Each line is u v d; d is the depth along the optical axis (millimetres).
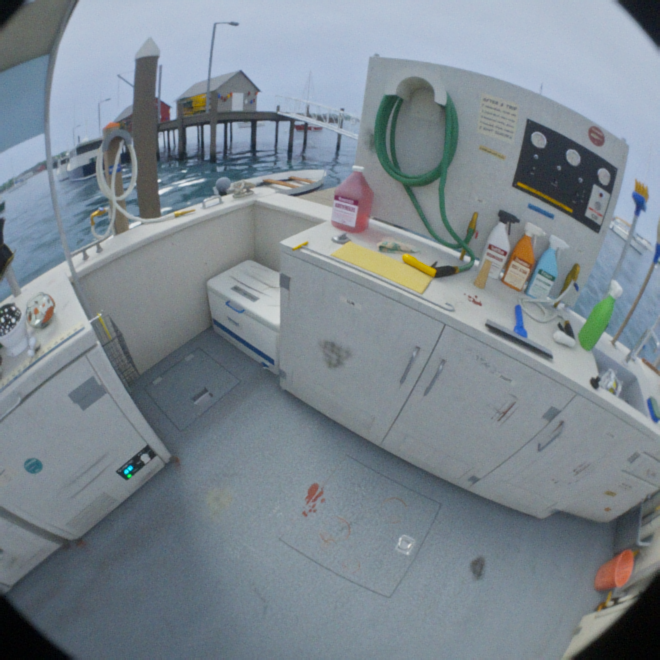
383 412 1089
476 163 844
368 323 918
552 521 807
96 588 404
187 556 723
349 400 1177
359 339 975
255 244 1879
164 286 1378
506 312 784
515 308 782
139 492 894
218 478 1055
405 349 879
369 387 1064
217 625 485
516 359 661
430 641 435
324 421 1377
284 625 542
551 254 773
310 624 556
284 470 1140
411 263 920
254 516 942
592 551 513
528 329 724
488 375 734
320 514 985
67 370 515
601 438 518
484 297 838
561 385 585
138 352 1365
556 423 632
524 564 655
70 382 530
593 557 472
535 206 777
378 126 861
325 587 708
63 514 498
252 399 1433
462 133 813
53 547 404
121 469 776
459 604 575
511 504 895
